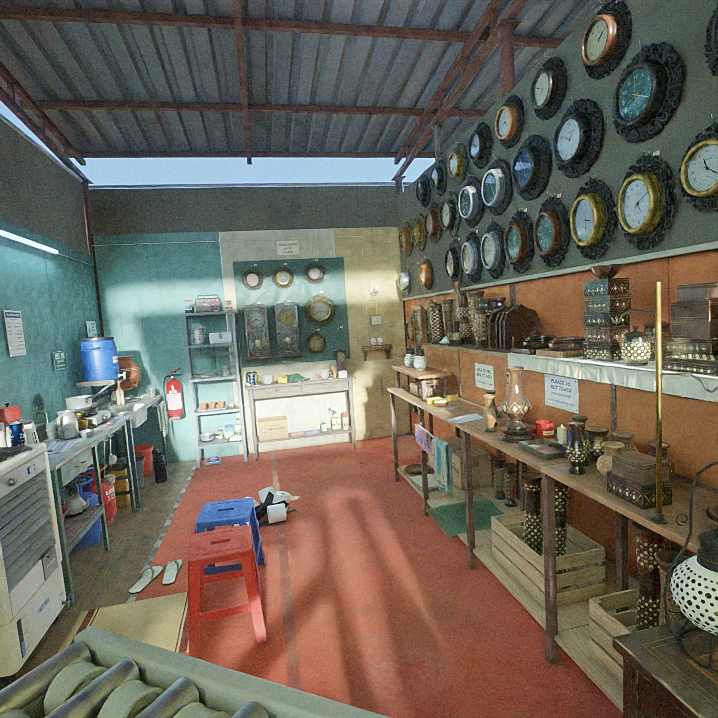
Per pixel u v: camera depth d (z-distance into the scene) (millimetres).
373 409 5320
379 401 5327
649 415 1612
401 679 1770
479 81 3944
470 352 2987
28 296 3251
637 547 1577
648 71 1729
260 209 4921
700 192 1582
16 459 1967
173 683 825
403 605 2228
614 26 1903
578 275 2372
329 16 3098
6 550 1861
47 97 3625
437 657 1872
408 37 3250
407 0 2973
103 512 2947
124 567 2761
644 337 1688
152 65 3374
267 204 4932
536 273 2705
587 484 1523
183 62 3374
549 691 1663
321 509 3436
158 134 4341
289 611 2238
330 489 3831
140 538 3140
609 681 1544
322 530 3090
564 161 2255
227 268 4872
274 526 3199
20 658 1848
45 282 3531
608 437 1821
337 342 5162
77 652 952
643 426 1642
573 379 2000
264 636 2033
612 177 2066
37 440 2411
